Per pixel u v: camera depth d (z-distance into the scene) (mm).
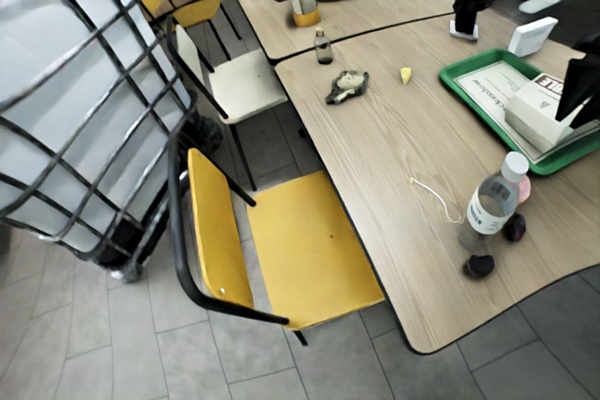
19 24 717
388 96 651
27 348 1297
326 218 860
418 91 643
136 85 1107
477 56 648
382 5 883
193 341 1177
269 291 775
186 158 1525
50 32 764
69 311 1361
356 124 627
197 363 1120
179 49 931
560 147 489
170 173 534
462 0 632
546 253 402
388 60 718
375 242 491
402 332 408
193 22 1778
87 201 1022
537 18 1838
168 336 1205
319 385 997
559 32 1708
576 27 1696
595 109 351
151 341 1202
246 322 1188
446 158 541
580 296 931
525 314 940
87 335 1266
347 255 792
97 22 867
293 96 710
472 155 532
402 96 644
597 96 356
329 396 965
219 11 2830
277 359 1083
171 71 1297
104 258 1217
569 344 870
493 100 585
